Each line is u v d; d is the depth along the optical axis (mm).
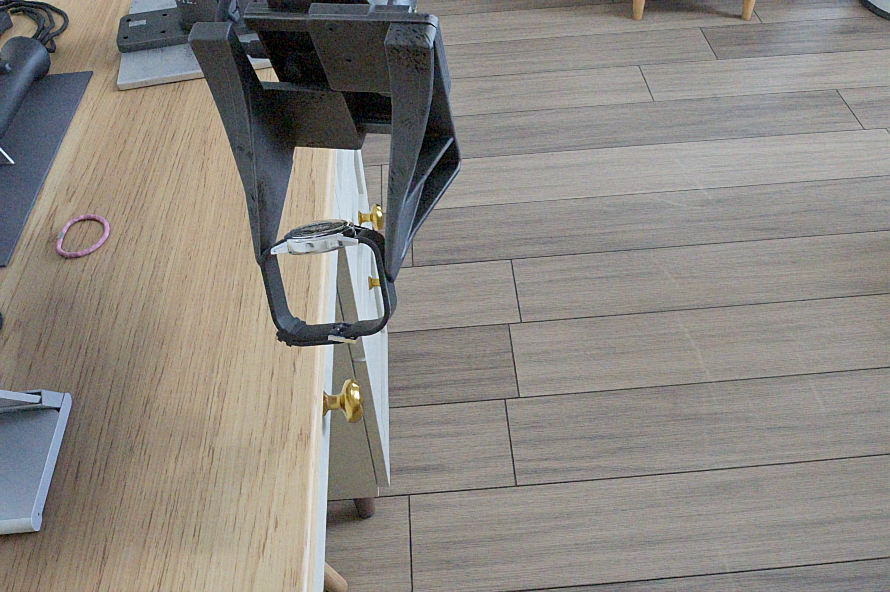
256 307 624
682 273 1698
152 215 707
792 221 1789
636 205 1852
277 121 447
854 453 1383
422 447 1440
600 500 1350
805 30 2343
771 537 1288
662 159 1962
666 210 1835
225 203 713
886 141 1968
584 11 2479
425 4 2561
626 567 1268
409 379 1545
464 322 1636
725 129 2032
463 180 1946
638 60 2272
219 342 602
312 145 471
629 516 1328
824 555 1262
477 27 2444
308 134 462
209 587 472
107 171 755
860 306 1609
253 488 516
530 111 2127
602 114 2102
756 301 1633
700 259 1723
